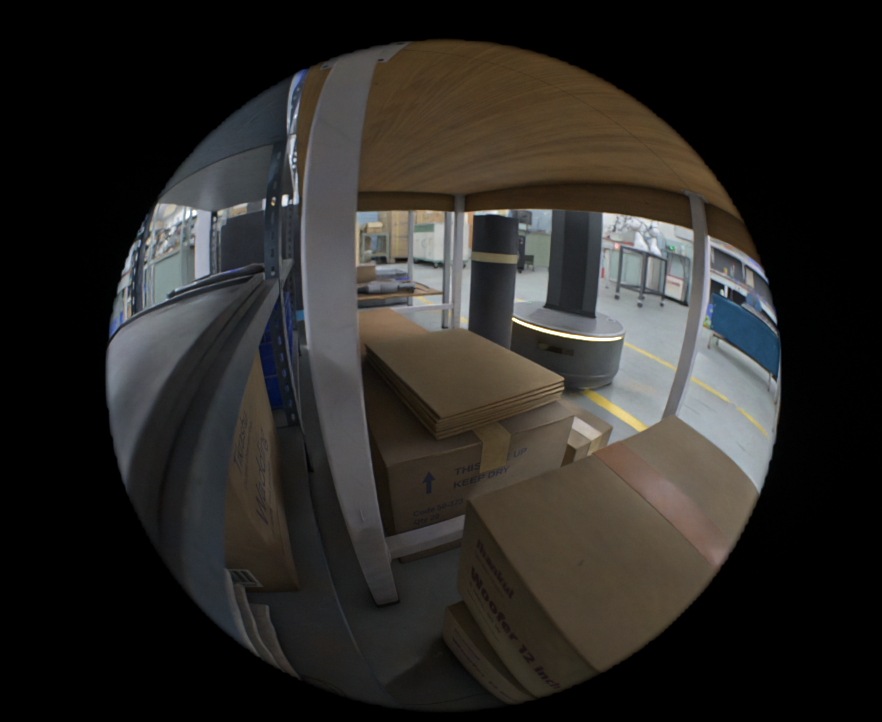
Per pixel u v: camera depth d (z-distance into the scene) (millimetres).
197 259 1027
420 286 1922
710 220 405
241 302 259
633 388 1201
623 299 3535
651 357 1579
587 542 196
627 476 259
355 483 286
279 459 570
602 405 1068
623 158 414
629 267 5041
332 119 149
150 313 314
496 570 208
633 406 1059
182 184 346
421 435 462
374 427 476
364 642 335
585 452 656
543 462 539
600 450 301
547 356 1102
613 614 127
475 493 495
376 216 6241
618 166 482
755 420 860
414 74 211
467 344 699
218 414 122
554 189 892
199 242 995
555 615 140
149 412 63
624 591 144
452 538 403
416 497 447
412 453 424
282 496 481
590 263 1180
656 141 242
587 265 1189
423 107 338
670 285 4461
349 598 421
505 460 488
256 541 260
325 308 213
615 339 1056
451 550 546
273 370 712
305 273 197
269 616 252
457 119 395
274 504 393
